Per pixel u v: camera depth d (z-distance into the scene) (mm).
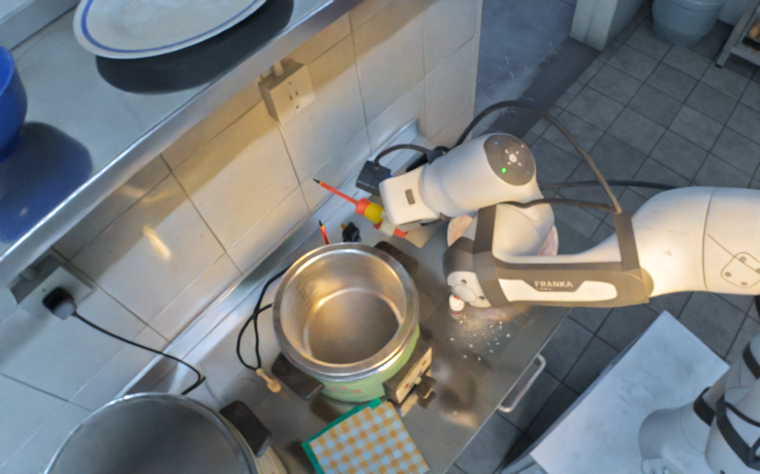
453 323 1010
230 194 879
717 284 459
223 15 414
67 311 645
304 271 879
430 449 889
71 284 660
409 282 842
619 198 1831
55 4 467
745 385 671
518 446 1425
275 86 765
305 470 886
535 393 1500
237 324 1044
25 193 353
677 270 475
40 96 411
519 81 2175
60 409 822
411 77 1117
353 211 1165
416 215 688
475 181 601
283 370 823
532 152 1968
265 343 1018
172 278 879
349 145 1084
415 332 841
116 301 799
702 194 470
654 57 2212
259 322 1043
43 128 389
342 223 1151
